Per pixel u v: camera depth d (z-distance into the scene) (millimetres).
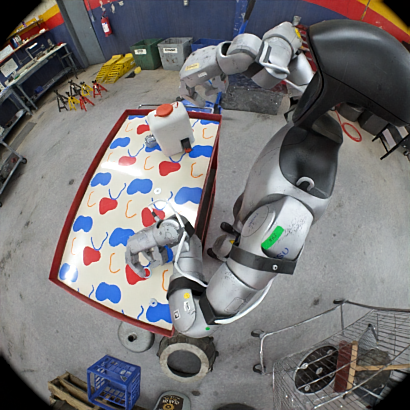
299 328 997
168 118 433
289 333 985
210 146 607
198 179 551
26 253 1125
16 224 1241
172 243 314
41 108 2237
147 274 430
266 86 226
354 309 1013
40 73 2146
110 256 443
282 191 212
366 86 79
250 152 1630
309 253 1242
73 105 1938
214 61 208
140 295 404
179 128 471
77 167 1554
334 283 1128
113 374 784
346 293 1082
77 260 429
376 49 57
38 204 1360
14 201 1362
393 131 1631
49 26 1556
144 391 752
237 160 1586
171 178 551
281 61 185
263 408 696
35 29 1335
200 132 636
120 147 608
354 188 1507
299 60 235
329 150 180
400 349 718
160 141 488
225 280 200
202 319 198
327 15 1100
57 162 1594
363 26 56
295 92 270
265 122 1826
